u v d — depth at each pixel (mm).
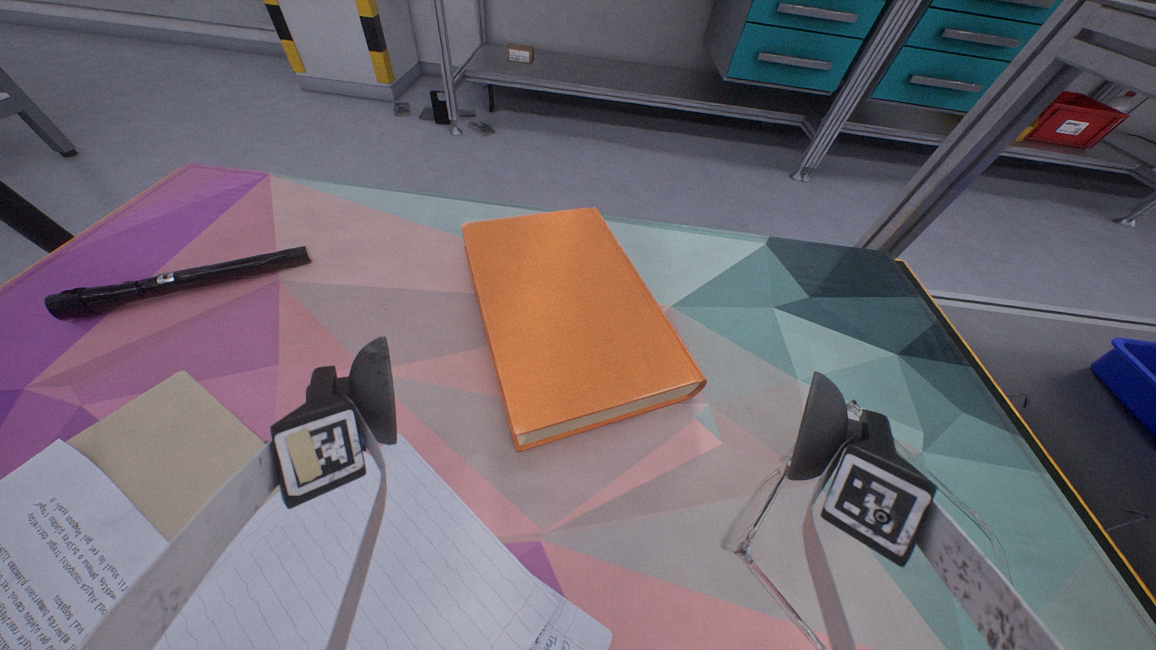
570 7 1991
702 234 437
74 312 276
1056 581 233
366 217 398
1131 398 478
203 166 430
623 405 261
